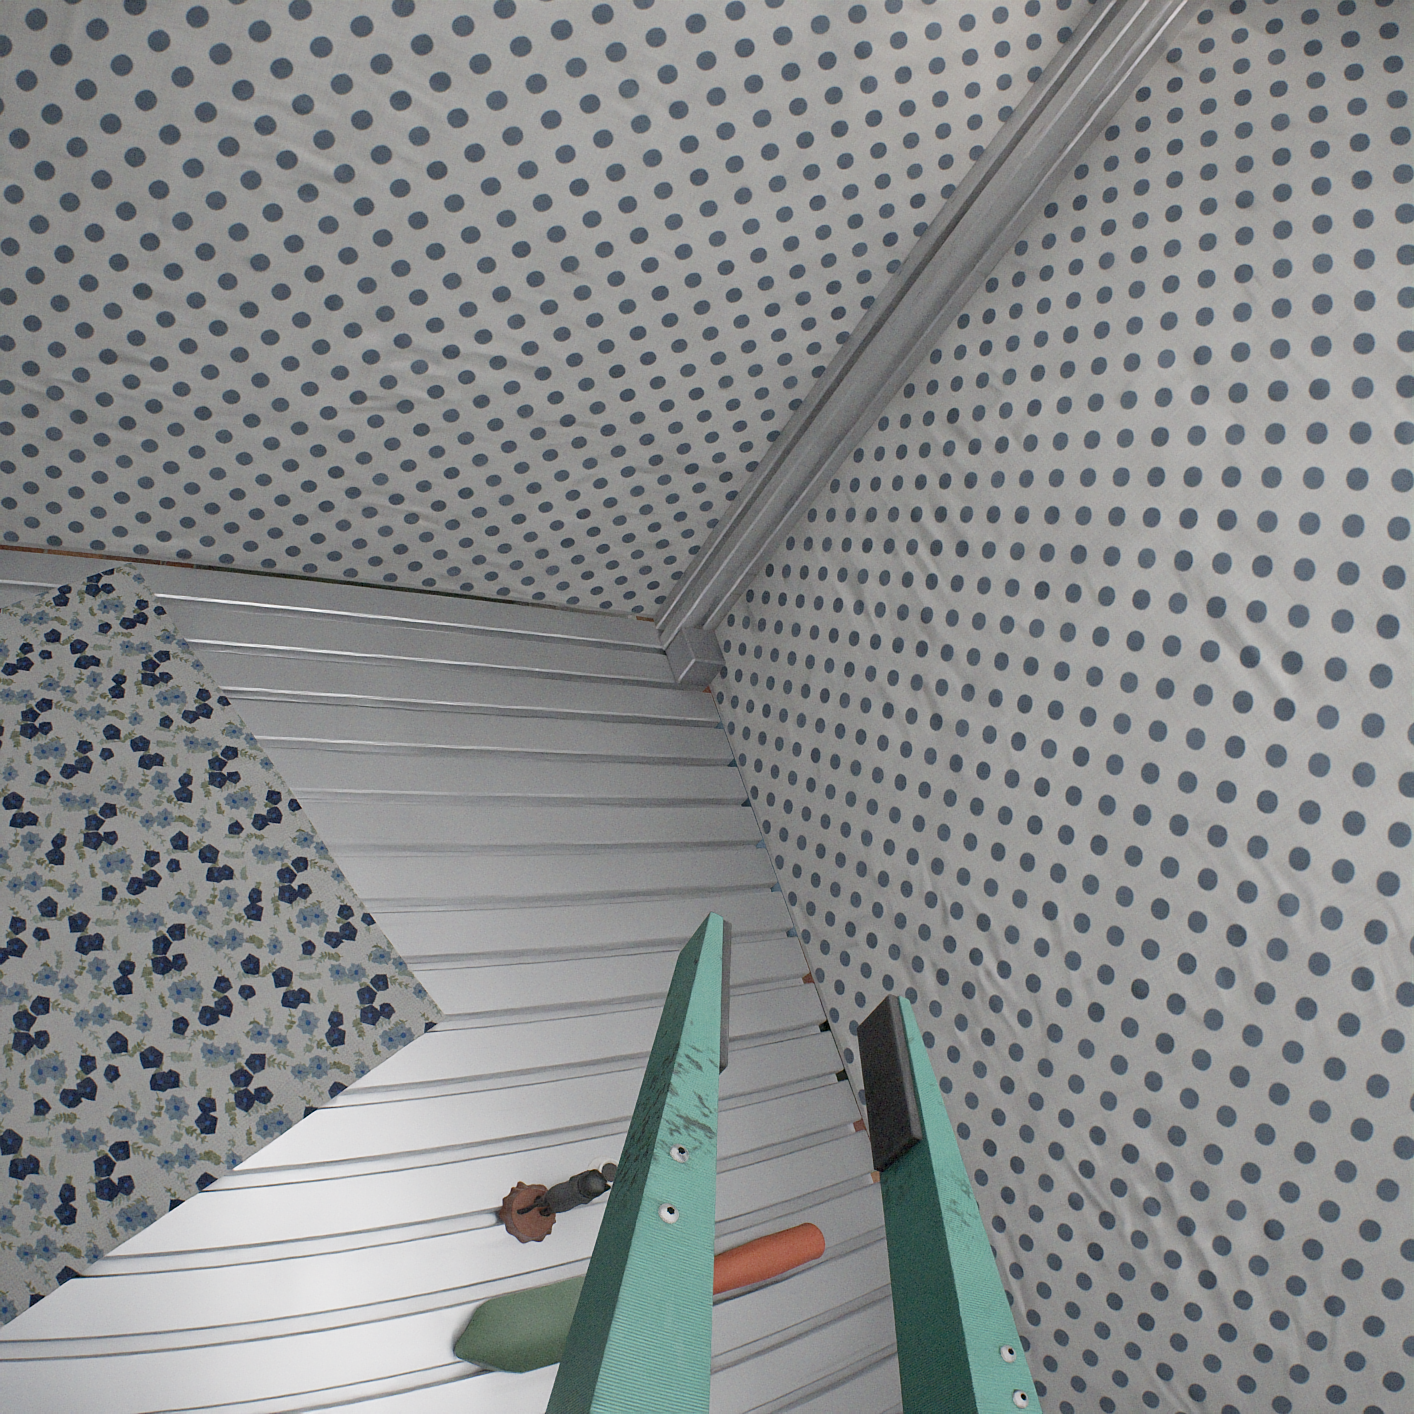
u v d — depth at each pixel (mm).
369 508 635
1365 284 356
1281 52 377
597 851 671
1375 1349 303
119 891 455
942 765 590
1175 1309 399
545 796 664
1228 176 416
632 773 720
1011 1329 98
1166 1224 415
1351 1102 344
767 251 555
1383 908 346
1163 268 456
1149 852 457
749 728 775
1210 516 435
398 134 419
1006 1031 526
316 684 616
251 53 354
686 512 744
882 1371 500
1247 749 413
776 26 425
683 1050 116
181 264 433
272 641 616
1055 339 523
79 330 438
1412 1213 307
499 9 379
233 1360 342
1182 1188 411
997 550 560
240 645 601
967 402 586
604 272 535
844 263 578
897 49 451
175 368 486
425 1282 416
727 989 133
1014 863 534
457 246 489
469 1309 418
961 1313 97
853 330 629
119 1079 396
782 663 742
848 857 661
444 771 630
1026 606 539
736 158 492
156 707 535
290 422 550
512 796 649
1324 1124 353
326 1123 444
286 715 588
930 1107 131
